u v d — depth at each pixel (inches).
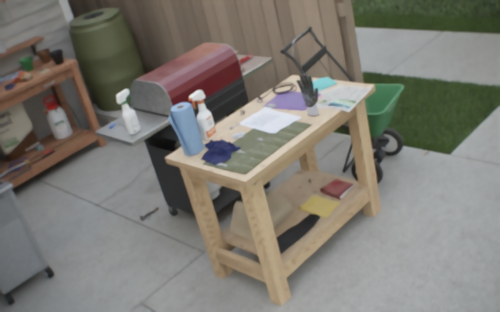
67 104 229.92
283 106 140.96
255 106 144.86
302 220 141.92
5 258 154.40
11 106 202.96
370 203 152.10
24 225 156.09
